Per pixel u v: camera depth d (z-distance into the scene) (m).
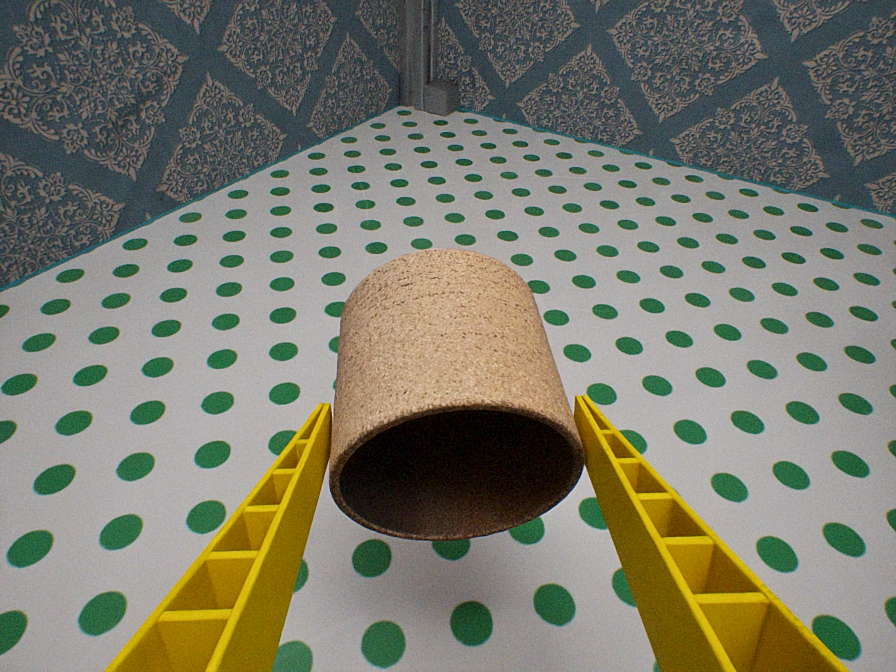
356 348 0.181
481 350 0.162
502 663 0.272
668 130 0.704
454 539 0.202
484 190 0.648
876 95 0.581
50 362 0.414
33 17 0.424
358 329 0.187
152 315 0.458
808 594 0.303
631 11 0.655
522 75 0.765
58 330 0.441
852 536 0.330
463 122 0.807
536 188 0.657
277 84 0.638
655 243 0.572
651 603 0.121
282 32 0.618
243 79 0.598
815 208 0.642
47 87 0.448
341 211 0.599
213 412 0.383
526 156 0.725
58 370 0.408
